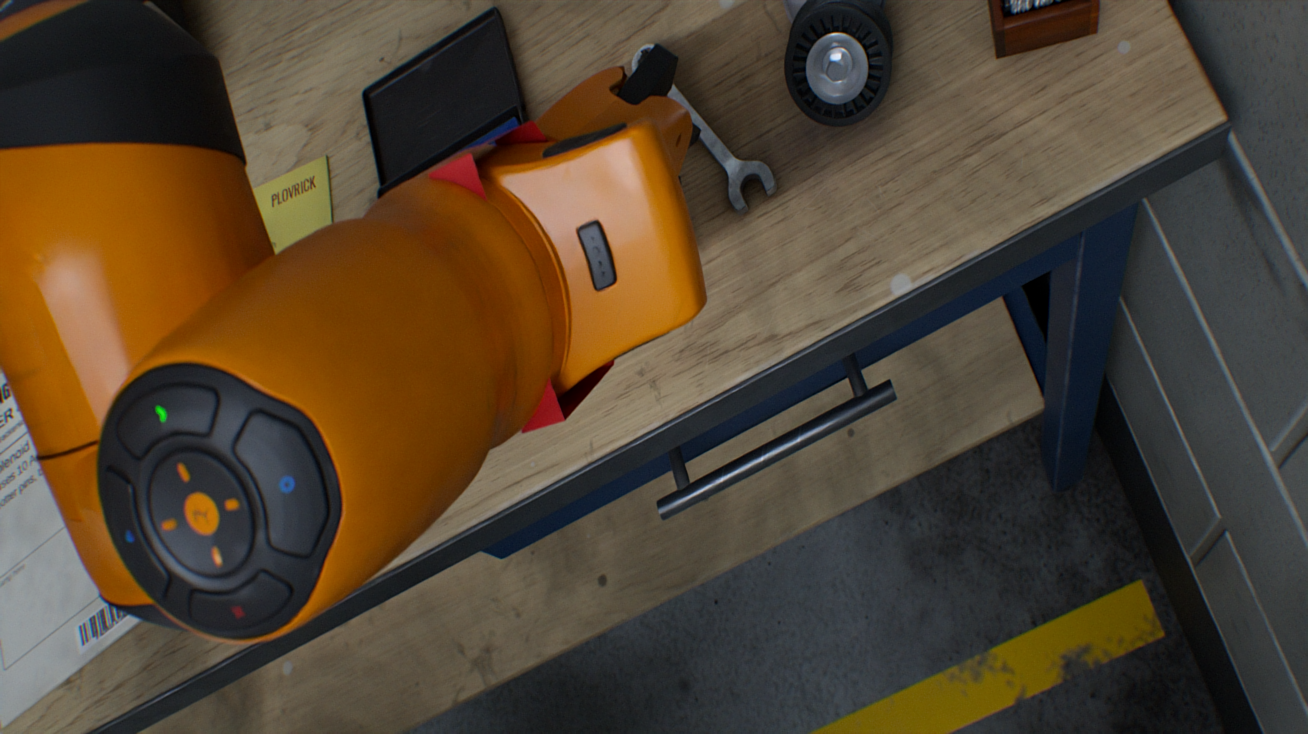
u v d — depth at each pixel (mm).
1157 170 565
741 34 658
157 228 341
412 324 316
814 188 618
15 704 711
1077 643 1319
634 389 624
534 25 712
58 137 324
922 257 587
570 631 1307
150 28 350
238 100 782
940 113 604
